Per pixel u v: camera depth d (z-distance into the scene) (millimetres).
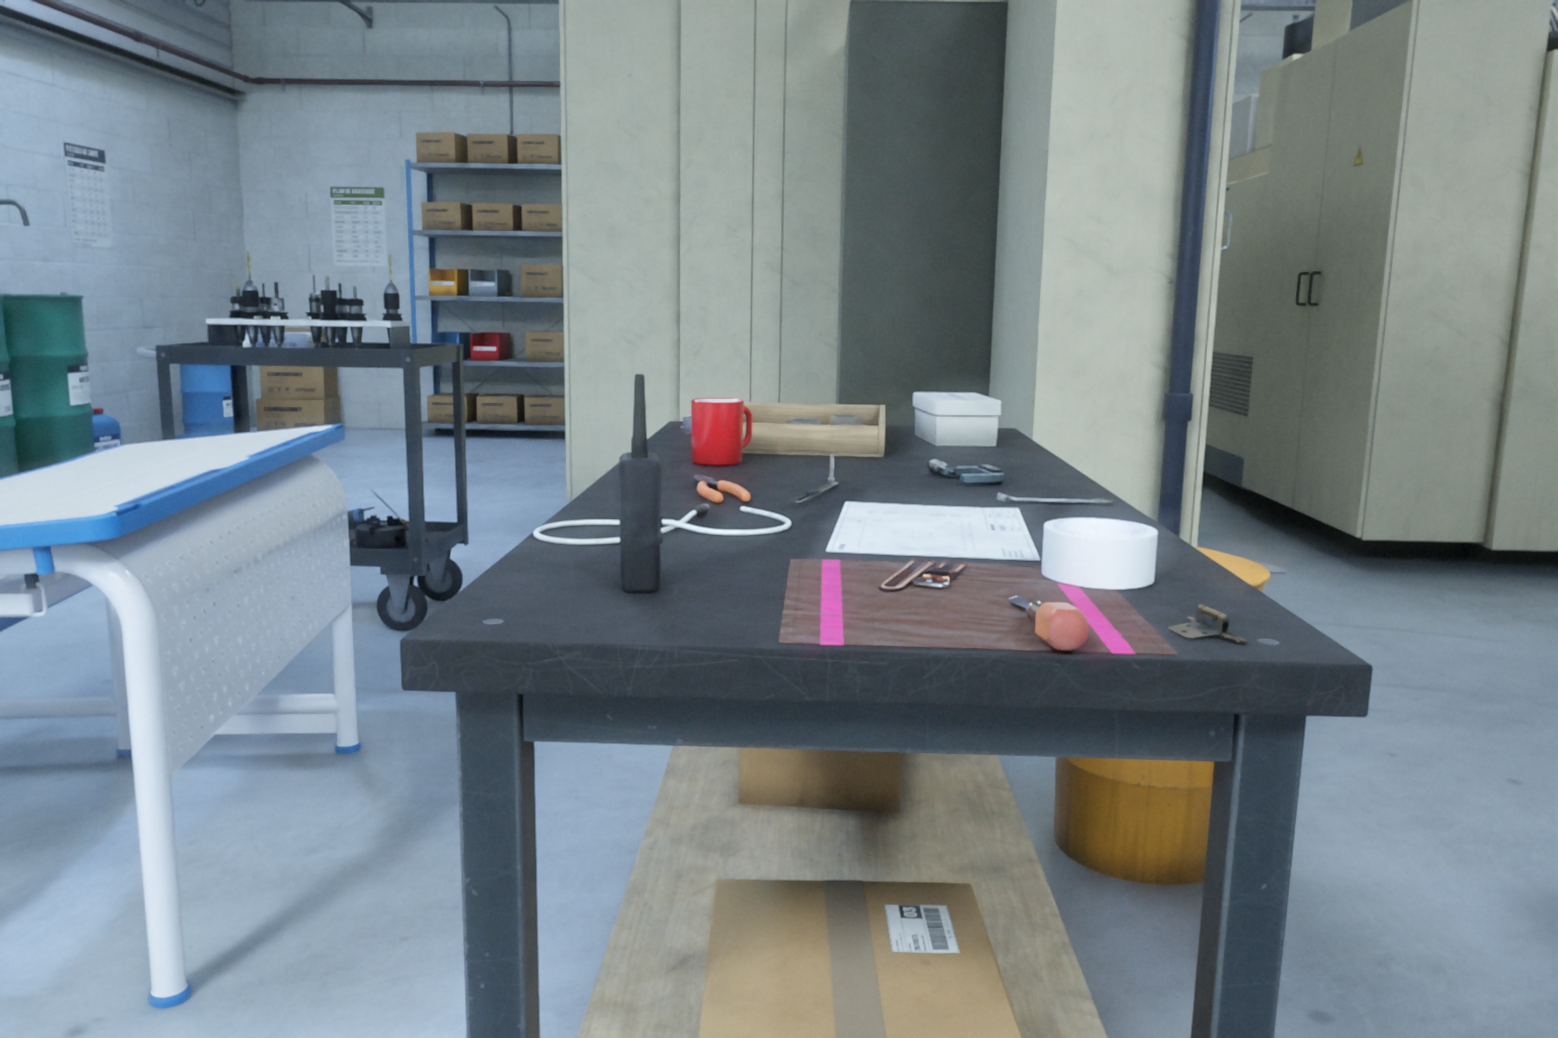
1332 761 2896
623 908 1744
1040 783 2734
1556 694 3431
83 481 2088
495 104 9092
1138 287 3448
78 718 3040
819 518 1393
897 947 1270
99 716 3057
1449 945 2068
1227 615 989
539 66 9031
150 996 1828
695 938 1665
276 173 9242
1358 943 2069
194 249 8602
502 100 9085
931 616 966
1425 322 4866
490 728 922
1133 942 2060
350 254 9327
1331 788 2734
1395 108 4777
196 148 8596
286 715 2832
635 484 1007
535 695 922
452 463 7677
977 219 4373
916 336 4456
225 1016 1807
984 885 1831
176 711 1814
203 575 1931
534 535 1254
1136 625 950
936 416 2102
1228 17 3310
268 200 9280
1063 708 873
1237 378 6646
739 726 920
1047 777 2769
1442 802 2667
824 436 1944
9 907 2112
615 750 2888
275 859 2307
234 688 2055
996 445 2128
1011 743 915
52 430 5925
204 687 1923
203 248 8727
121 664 2763
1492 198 4772
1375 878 2306
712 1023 1133
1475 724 3172
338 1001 1850
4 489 2073
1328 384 5345
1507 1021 1850
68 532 1634
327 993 1870
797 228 5278
